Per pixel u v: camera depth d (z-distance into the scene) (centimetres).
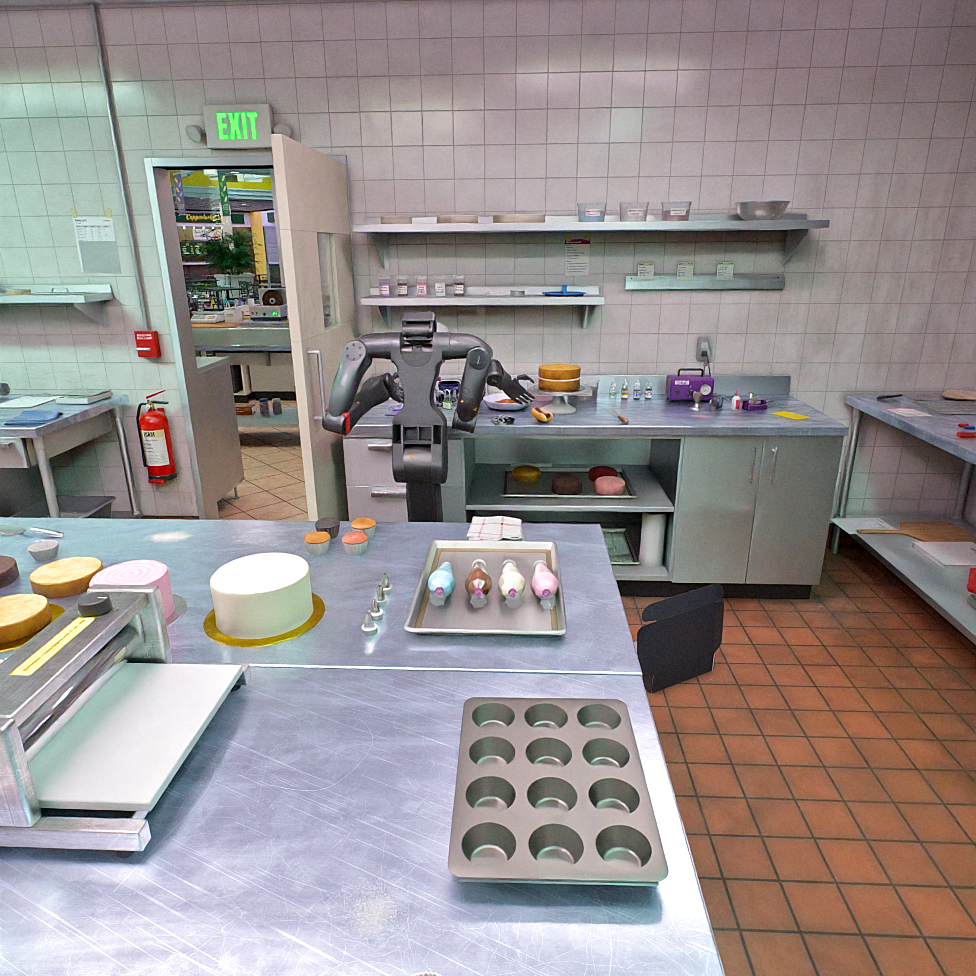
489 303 339.8
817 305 356.4
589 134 335.5
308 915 82.0
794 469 311.6
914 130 328.3
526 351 371.3
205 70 334.4
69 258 366.8
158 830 94.2
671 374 371.6
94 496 388.5
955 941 173.1
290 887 85.6
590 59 325.1
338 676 128.0
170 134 344.5
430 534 191.4
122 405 392.3
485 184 345.1
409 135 339.4
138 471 405.1
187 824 95.2
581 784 97.4
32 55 335.8
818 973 165.7
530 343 369.8
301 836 93.1
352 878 86.8
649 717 116.1
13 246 366.1
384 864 88.7
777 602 338.8
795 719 254.9
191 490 407.5
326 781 102.7
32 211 359.8
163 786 94.4
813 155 333.8
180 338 379.0
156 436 380.3
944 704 262.6
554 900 83.7
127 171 351.1
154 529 196.3
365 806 98.0
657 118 331.8
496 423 311.4
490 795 99.1
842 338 361.2
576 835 89.3
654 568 341.5
